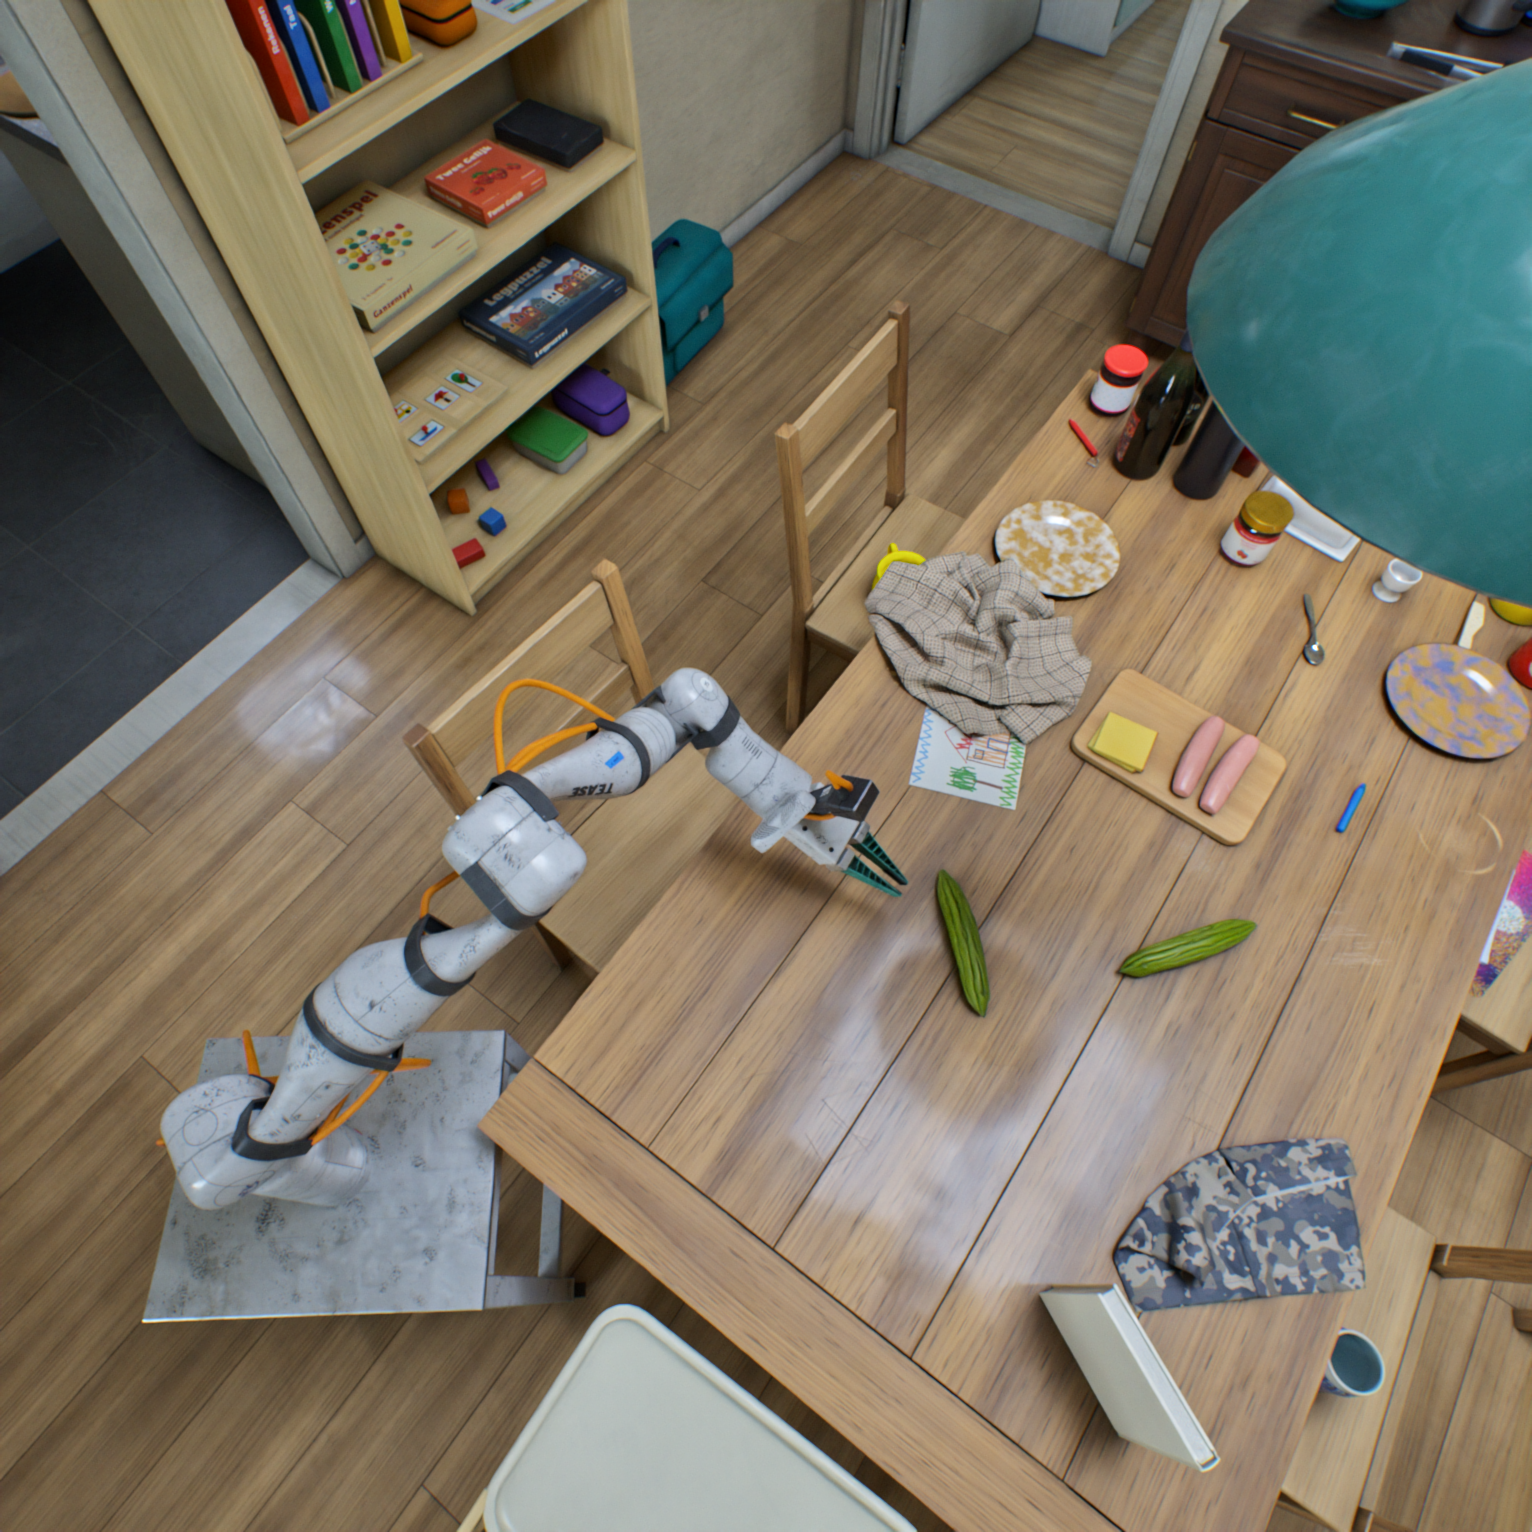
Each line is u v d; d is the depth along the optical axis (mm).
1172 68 2605
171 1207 1170
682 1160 1131
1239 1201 1096
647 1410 998
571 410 2599
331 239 1820
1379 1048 1182
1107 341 2890
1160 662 1450
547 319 2232
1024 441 2697
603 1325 1023
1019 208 3200
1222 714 1407
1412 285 463
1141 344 2809
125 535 2573
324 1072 864
